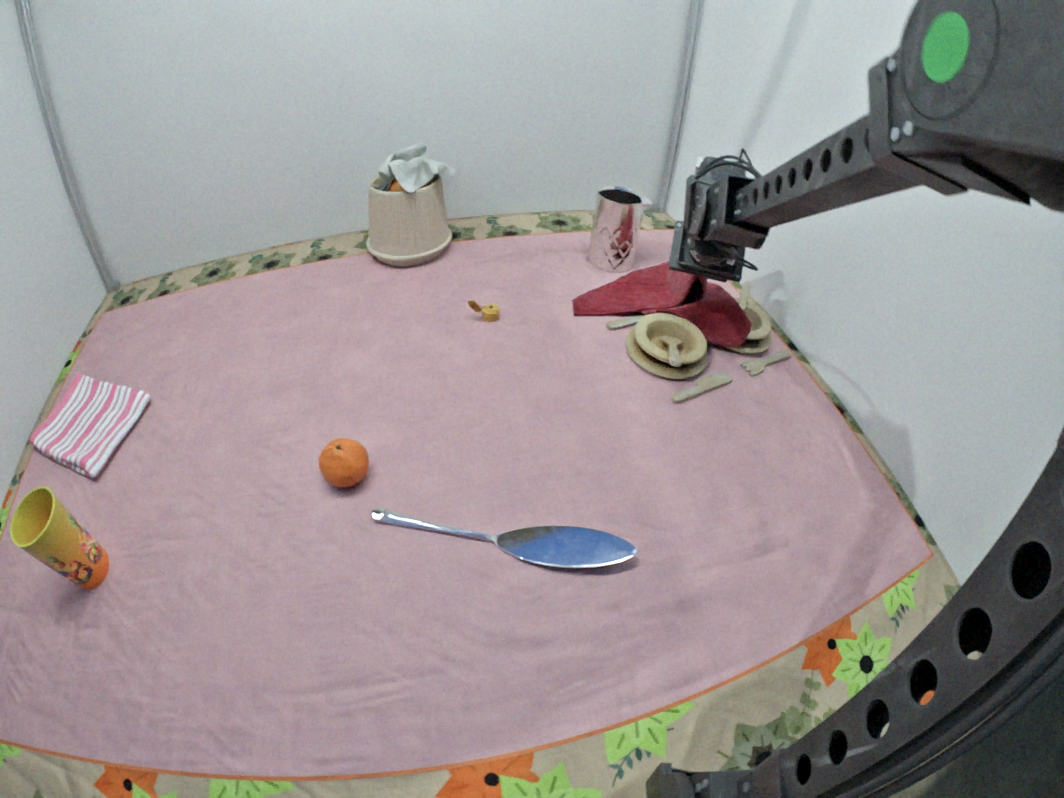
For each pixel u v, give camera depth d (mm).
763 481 565
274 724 332
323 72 705
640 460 585
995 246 351
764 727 349
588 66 827
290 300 789
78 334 701
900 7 348
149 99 599
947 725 82
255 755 305
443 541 496
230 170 777
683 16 764
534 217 1040
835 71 508
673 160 1018
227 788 274
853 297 616
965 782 641
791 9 531
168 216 787
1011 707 53
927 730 84
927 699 334
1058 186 74
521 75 817
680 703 376
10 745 209
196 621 390
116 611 372
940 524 479
